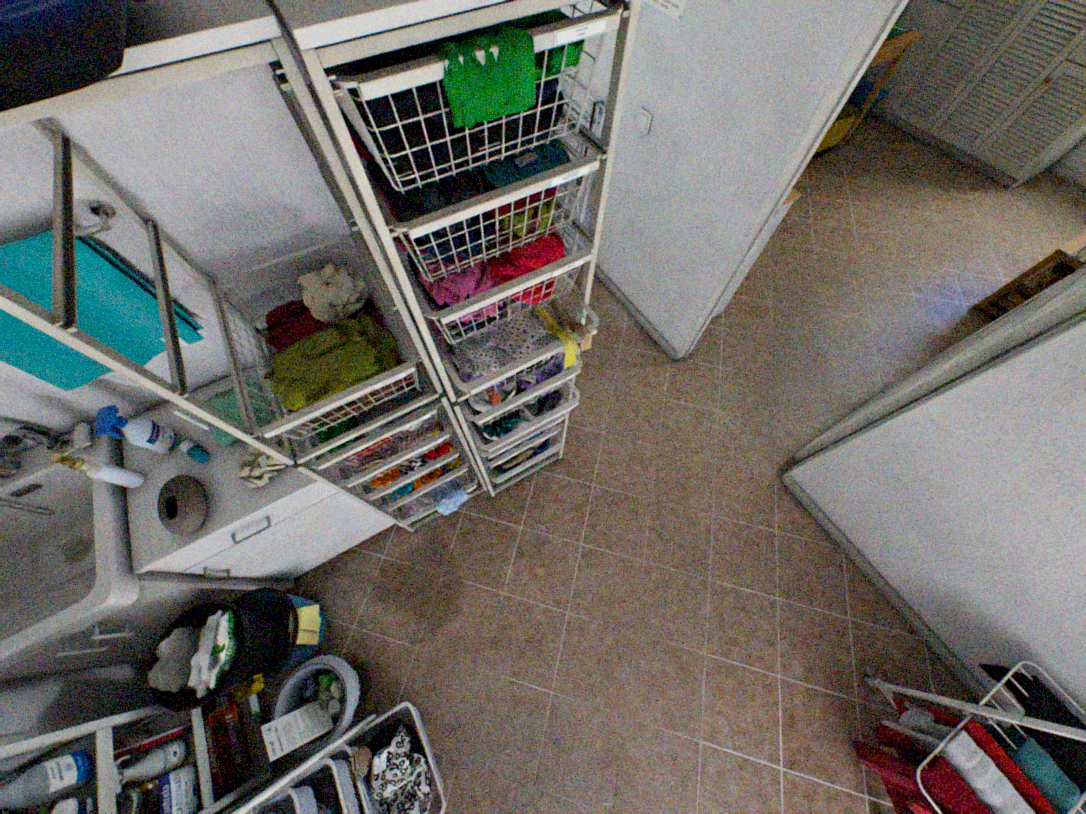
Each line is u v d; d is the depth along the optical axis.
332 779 1.212
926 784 1.202
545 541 1.933
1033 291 2.330
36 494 1.237
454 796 1.501
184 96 0.806
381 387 0.997
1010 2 2.739
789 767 1.529
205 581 1.349
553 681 1.667
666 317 2.301
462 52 0.443
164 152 0.857
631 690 1.649
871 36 1.041
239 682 1.431
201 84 0.805
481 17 0.437
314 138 0.898
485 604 1.806
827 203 3.099
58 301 0.515
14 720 1.135
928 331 2.503
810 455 2.124
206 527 1.144
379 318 1.112
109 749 1.059
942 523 1.427
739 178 1.508
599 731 1.587
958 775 1.178
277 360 0.943
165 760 1.216
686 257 1.942
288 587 1.806
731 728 1.586
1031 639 1.341
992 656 1.491
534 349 0.965
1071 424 1.016
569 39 0.485
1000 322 1.583
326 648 1.733
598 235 0.829
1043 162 2.993
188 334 1.113
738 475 2.077
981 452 1.219
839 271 2.756
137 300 0.978
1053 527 1.147
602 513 1.993
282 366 0.935
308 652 1.634
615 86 0.590
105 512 1.129
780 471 2.084
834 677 1.661
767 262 2.805
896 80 3.412
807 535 1.931
